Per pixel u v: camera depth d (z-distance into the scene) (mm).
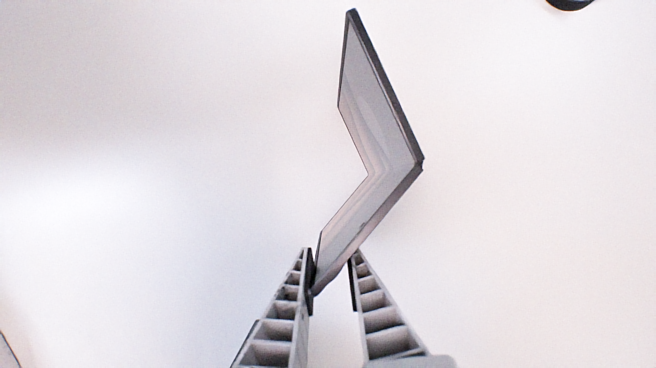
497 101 284
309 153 286
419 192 285
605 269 284
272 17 286
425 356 87
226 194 287
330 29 286
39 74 288
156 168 288
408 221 285
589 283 284
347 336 286
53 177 289
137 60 287
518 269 285
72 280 289
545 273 284
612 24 283
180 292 288
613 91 283
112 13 287
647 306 284
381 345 101
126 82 288
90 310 289
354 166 286
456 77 285
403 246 286
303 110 286
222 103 287
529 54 284
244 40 286
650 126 283
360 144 252
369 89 149
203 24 287
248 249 287
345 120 274
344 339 286
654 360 284
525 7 284
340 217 231
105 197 288
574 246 284
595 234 284
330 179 286
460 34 284
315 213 286
